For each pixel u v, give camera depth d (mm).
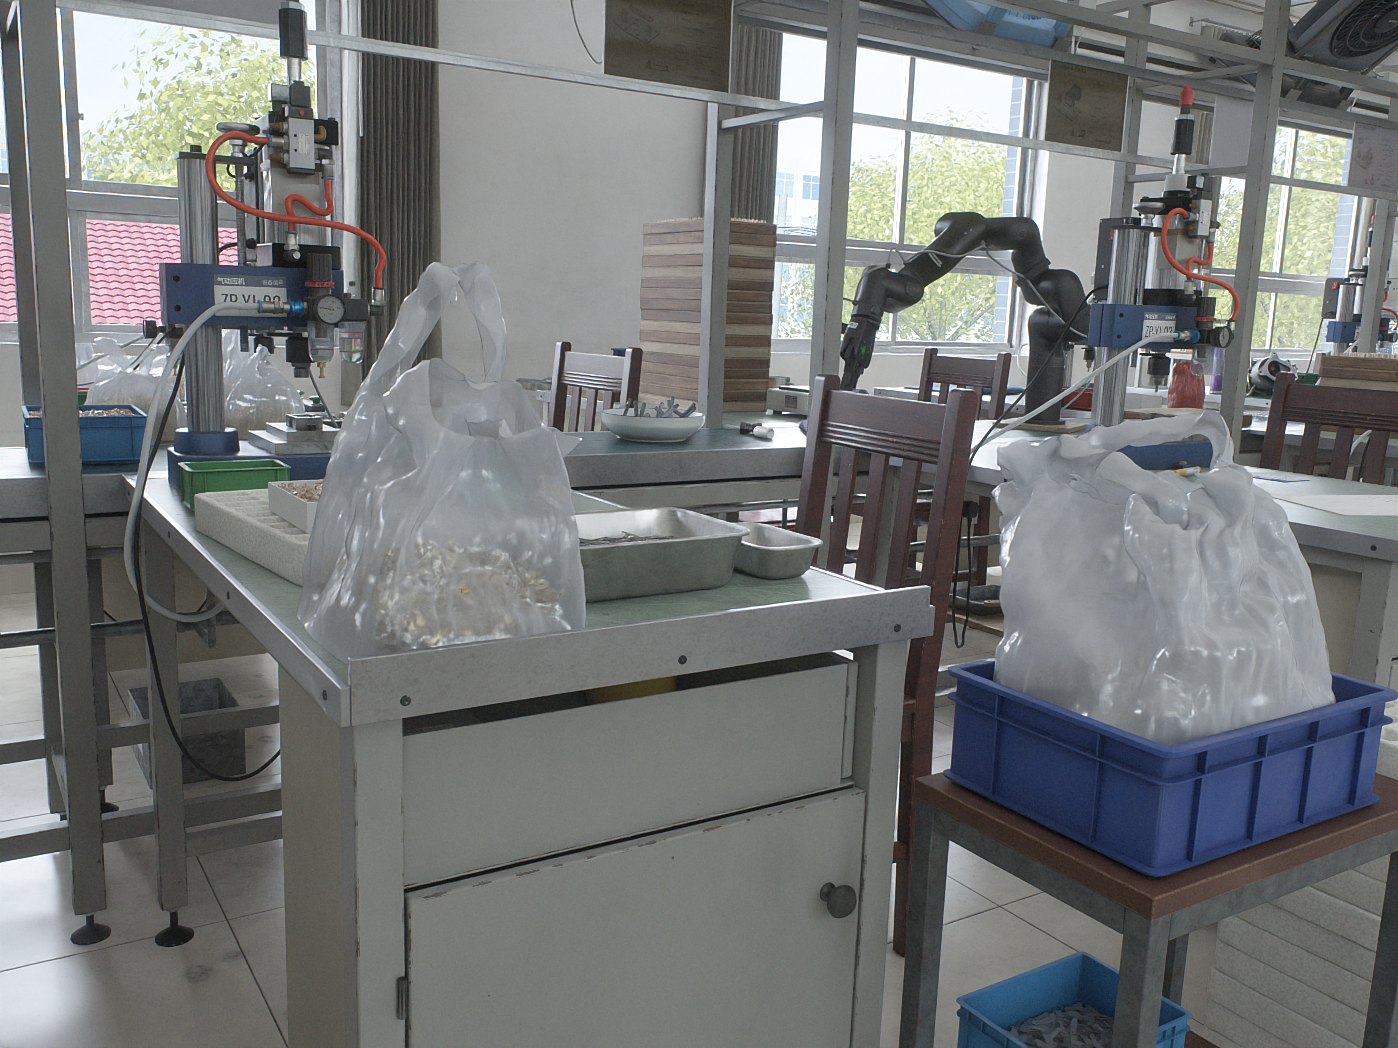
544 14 4735
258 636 1117
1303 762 1175
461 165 4659
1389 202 4337
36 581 2197
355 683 899
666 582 1212
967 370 4077
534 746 1037
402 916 974
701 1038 1169
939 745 2955
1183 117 2400
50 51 1698
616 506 1748
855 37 2432
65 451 1793
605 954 1090
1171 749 1046
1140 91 3542
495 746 1016
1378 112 4852
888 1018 1802
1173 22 6677
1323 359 3468
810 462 2167
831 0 2428
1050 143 3097
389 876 962
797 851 1195
